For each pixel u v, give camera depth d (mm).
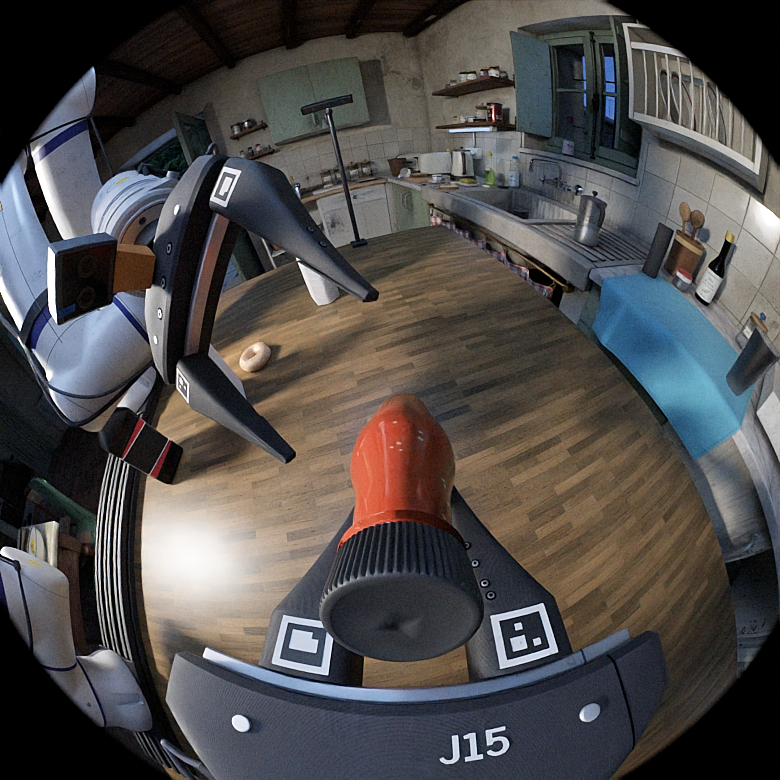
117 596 195
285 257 2239
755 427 160
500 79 575
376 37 682
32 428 1194
